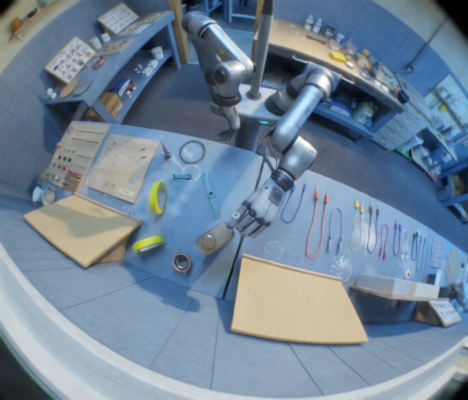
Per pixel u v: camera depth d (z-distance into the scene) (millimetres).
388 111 1114
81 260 407
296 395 170
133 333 253
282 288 551
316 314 455
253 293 504
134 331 260
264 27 480
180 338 298
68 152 782
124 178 742
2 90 400
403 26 446
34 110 849
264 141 1771
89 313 241
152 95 1923
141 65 1666
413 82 937
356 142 1758
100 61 944
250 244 699
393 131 1408
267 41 554
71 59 843
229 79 407
